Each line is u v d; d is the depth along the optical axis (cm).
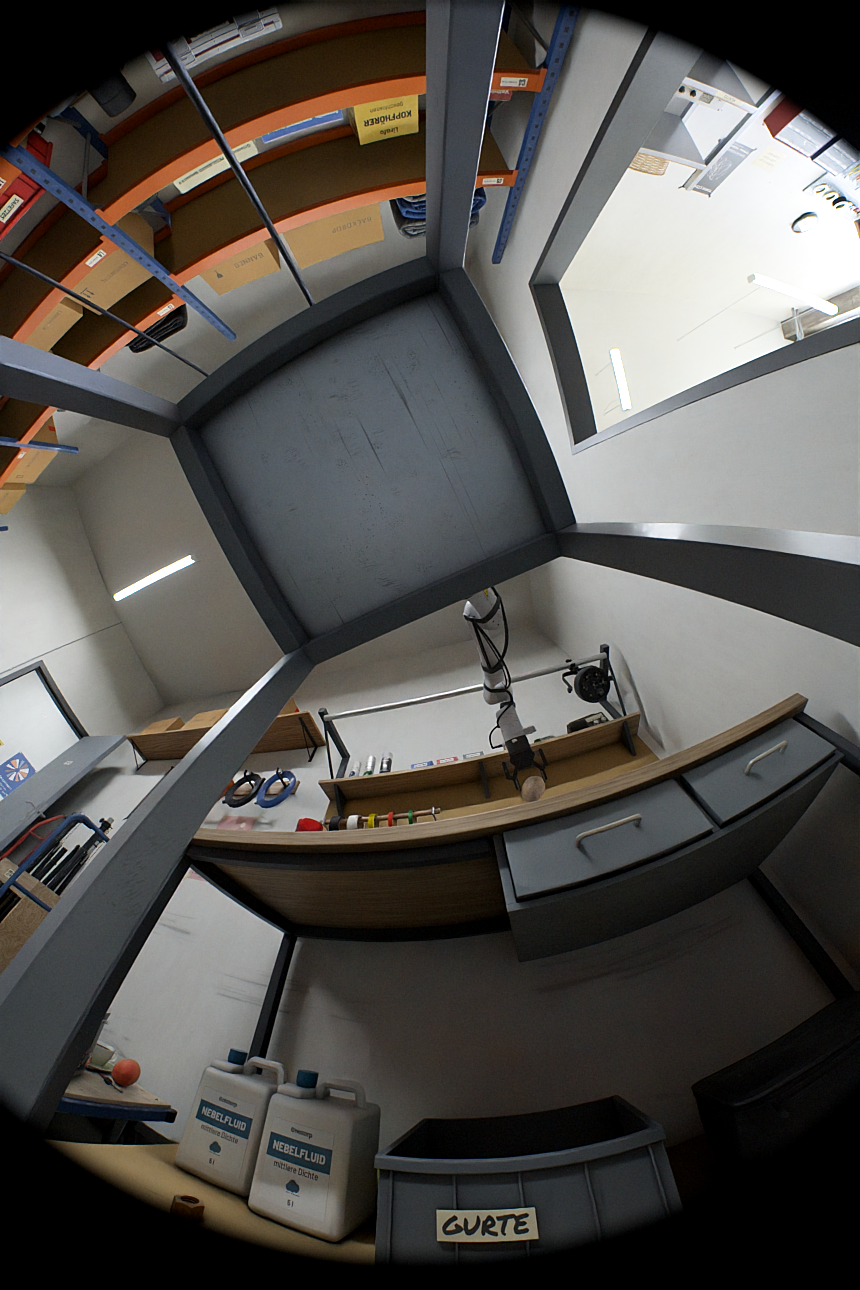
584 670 119.5
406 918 65.3
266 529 29.3
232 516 27.1
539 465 24.9
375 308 20.2
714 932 42.1
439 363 23.5
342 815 125.6
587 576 160.3
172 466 224.3
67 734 275.8
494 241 101.6
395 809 124.2
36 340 48.7
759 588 8.1
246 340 165.4
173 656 303.5
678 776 43.8
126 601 275.3
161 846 9.6
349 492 28.3
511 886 36.9
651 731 120.1
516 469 27.5
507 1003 46.0
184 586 271.6
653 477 85.4
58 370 8.8
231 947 66.0
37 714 237.0
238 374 20.7
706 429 56.4
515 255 94.2
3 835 74.7
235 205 52.0
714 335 169.6
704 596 76.8
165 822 10.5
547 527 28.9
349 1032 42.7
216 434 25.1
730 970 31.6
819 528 34.8
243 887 61.1
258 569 28.9
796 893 36.4
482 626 76.9
